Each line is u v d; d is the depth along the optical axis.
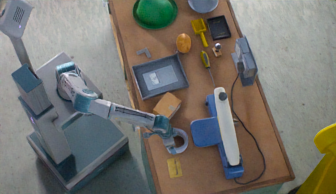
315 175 2.956
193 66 2.940
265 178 2.660
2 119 3.889
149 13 2.994
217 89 2.635
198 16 3.075
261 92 2.858
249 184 2.654
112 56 4.076
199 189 2.649
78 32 4.178
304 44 4.059
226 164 2.588
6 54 4.118
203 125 2.719
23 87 2.612
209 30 3.030
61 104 2.991
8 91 3.983
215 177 2.672
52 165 3.464
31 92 2.623
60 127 2.958
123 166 3.706
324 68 3.968
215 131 2.703
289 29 4.119
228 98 2.851
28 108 2.846
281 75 3.956
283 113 3.828
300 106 3.846
